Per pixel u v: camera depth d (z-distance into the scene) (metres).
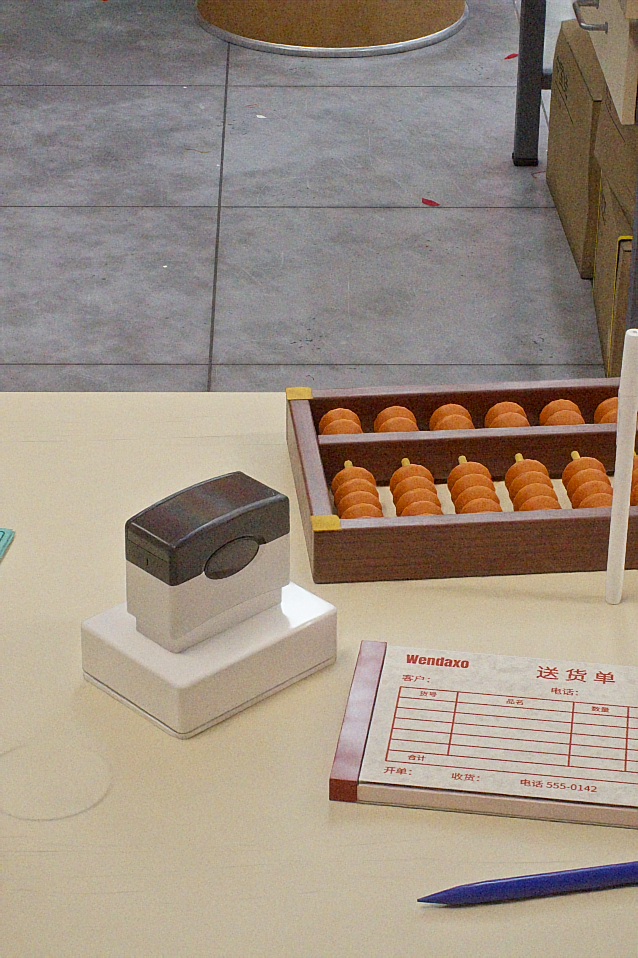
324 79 4.544
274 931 0.952
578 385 1.311
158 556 1.052
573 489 1.236
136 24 4.824
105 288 3.690
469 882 0.980
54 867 0.986
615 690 1.084
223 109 4.394
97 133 4.280
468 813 1.021
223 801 1.027
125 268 3.758
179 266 3.766
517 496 1.222
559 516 1.183
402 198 4.023
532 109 4.107
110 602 1.168
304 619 1.101
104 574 1.192
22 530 1.229
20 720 1.079
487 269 3.767
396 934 0.951
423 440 1.260
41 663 1.120
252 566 1.085
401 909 0.965
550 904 0.968
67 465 1.291
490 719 1.063
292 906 0.966
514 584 1.187
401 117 4.366
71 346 3.508
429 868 0.988
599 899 0.971
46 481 1.275
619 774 1.028
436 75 4.569
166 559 1.049
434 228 3.911
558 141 3.951
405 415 1.295
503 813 1.019
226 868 0.987
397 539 1.176
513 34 4.790
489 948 0.944
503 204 4.004
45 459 1.297
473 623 1.155
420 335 3.552
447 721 1.062
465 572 1.190
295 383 3.408
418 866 0.989
